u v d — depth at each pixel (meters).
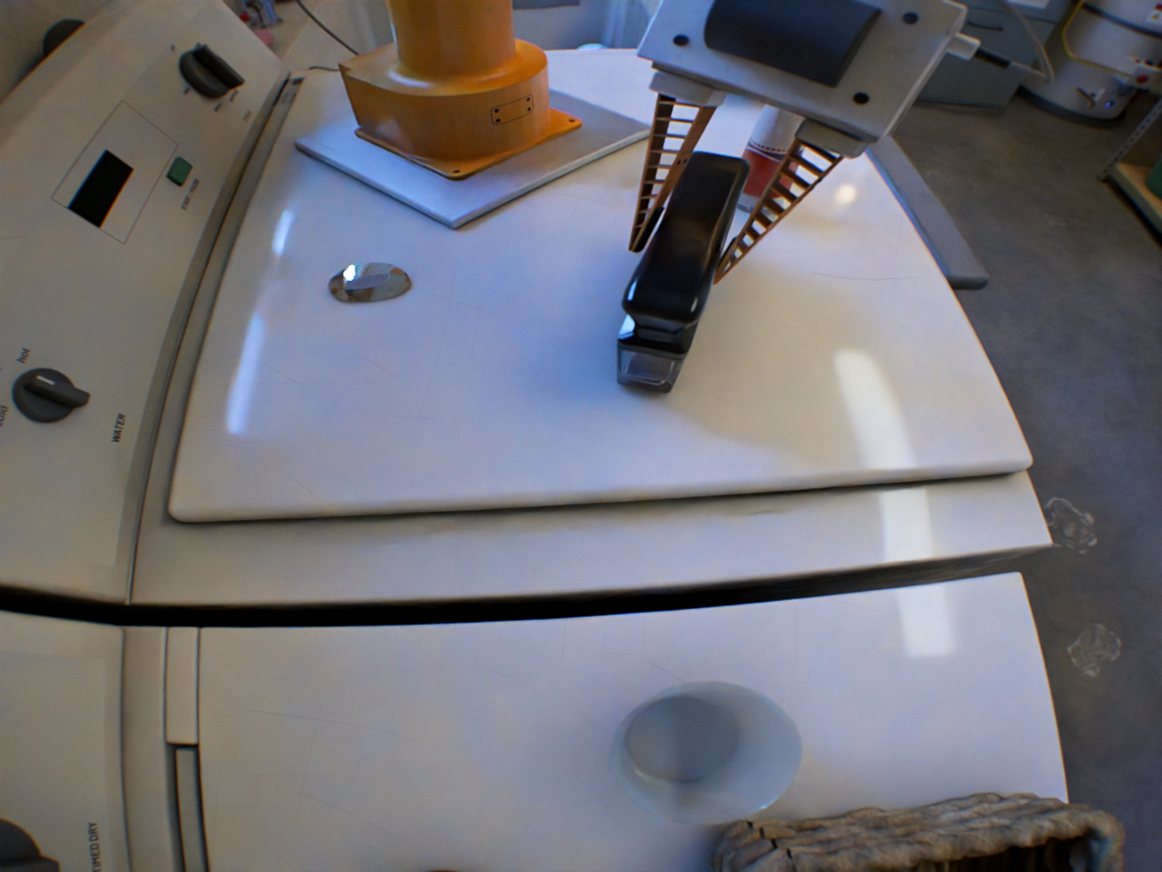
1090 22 1.723
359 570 0.346
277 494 0.343
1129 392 1.480
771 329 0.399
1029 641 0.327
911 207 0.460
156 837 0.268
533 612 0.428
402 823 0.282
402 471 0.351
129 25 0.377
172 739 0.296
